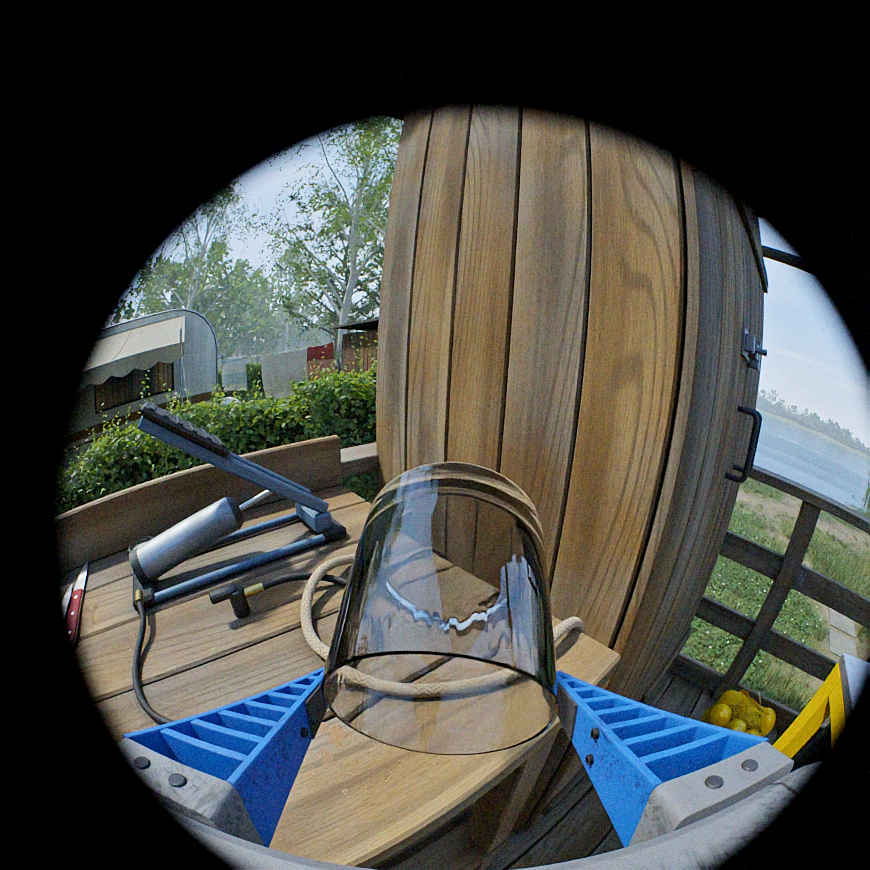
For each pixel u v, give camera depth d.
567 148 0.249
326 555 0.443
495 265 0.389
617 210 0.257
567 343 0.361
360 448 0.735
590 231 0.291
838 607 0.768
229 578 0.375
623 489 0.366
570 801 0.871
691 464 0.345
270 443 2.656
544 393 0.403
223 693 0.234
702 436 0.352
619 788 0.069
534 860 0.689
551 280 0.346
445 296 0.464
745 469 0.555
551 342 0.375
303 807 0.166
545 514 0.450
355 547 0.465
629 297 0.293
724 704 0.751
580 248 0.306
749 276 0.443
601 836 0.743
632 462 0.350
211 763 0.057
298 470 0.587
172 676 0.230
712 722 0.740
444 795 0.193
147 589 0.303
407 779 0.201
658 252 0.251
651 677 0.859
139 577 0.300
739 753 0.057
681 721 0.082
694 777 0.054
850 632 2.064
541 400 0.408
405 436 0.620
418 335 0.527
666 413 0.308
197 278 11.898
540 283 0.357
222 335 21.707
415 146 0.391
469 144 0.328
